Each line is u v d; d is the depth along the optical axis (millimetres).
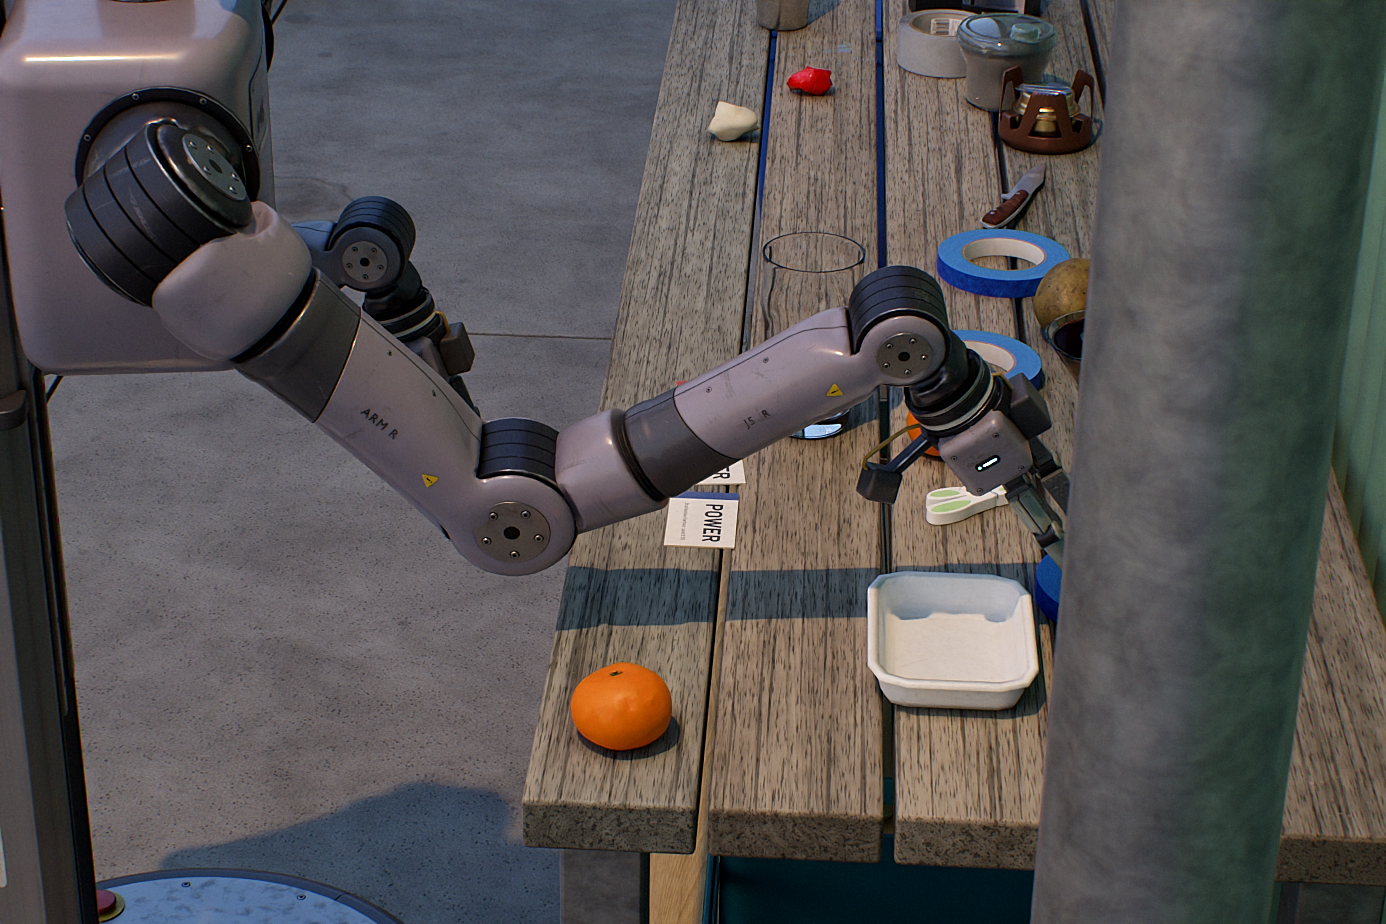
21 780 2229
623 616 2055
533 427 1998
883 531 3040
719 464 1955
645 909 1950
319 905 2629
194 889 2648
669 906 2659
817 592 2091
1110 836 1002
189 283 1832
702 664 1996
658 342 2484
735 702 1952
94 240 1823
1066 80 3123
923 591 2060
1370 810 1847
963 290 2598
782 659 2004
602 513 1969
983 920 2532
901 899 2527
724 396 1931
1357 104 877
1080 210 2779
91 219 1824
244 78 1957
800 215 2756
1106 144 912
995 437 1934
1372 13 864
